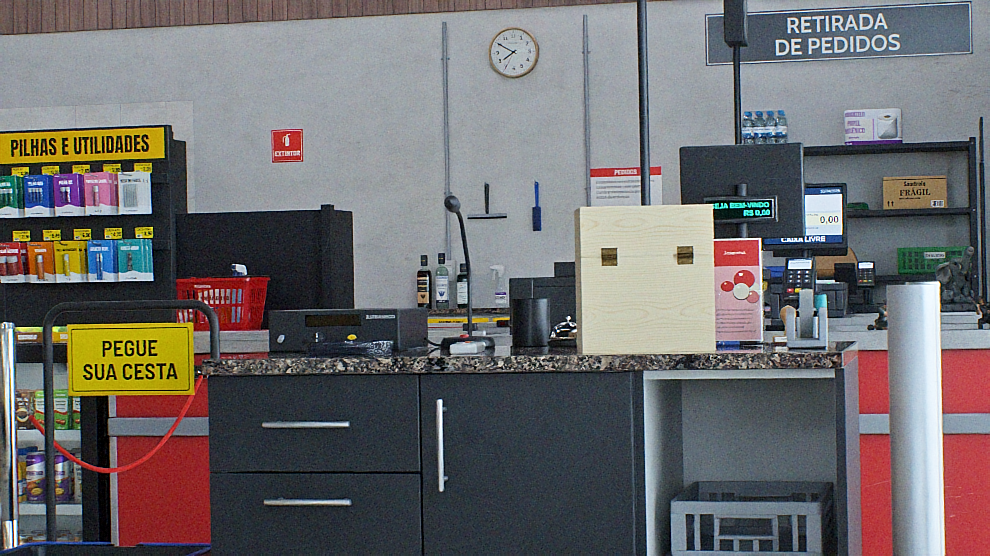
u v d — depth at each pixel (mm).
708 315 3654
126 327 4427
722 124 11438
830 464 4056
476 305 11764
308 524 3737
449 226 11776
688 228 3654
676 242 3654
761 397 4087
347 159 11942
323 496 3731
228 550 3773
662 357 3563
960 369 5400
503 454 3653
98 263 6462
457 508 3673
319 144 11981
